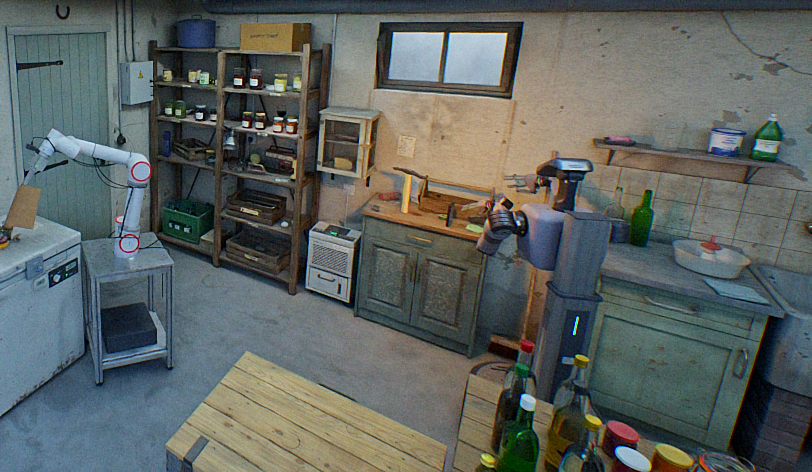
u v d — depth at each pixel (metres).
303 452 1.664
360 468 1.602
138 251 2.821
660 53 2.453
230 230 4.387
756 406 2.157
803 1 2.061
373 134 3.308
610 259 2.390
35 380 2.628
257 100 3.974
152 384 2.721
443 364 2.855
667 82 2.457
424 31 3.195
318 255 3.480
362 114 3.245
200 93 4.329
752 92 2.283
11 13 2.973
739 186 2.355
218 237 3.931
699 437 2.202
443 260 2.891
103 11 3.601
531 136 2.852
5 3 2.931
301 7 3.460
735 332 2.070
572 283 1.986
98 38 3.597
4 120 3.035
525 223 2.139
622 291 2.290
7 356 2.450
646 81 2.504
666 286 2.162
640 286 2.240
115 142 3.904
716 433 2.164
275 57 3.804
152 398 2.620
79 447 2.324
